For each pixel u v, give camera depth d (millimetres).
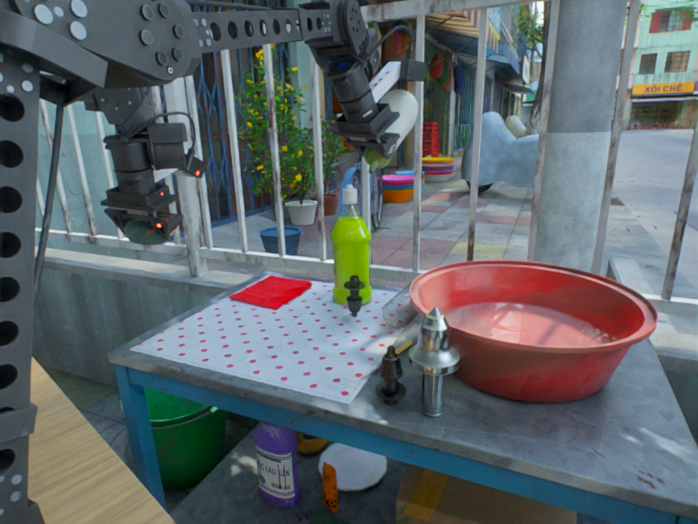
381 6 975
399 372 599
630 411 590
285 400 638
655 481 476
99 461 604
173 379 744
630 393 629
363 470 1056
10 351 270
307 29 548
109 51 285
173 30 330
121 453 1363
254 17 454
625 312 689
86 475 580
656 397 619
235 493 1008
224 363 736
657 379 661
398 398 599
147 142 700
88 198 1566
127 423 830
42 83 332
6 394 270
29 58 264
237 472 1069
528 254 1000
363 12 994
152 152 702
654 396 621
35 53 241
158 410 1349
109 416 1542
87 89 309
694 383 890
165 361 749
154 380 766
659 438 539
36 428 675
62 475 581
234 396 694
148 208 715
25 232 271
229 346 793
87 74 271
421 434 559
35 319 1821
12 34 233
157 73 321
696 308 892
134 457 853
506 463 520
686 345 918
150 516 516
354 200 904
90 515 519
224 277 1412
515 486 534
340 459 1092
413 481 812
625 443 532
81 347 1742
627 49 824
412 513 767
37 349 1881
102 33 280
